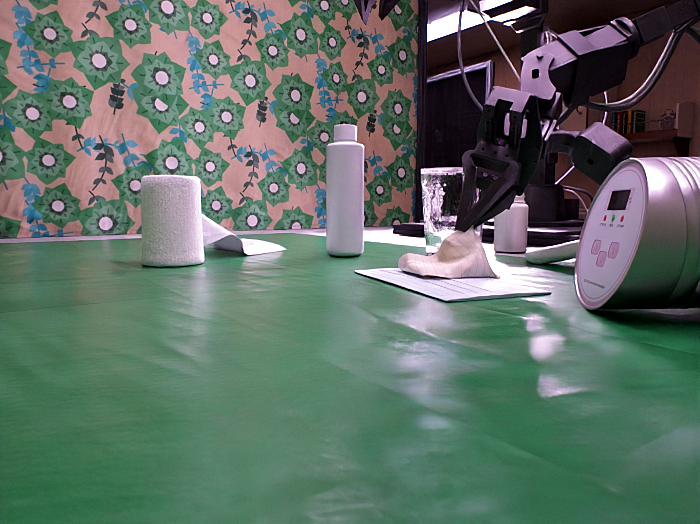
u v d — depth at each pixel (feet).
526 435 0.553
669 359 0.821
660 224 1.016
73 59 3.492
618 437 0.548
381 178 5.057
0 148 3.302
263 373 0.749
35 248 2.640
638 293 1.073
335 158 2.237
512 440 0.542
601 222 1.240
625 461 0.497
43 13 3.379
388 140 5.051
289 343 0.908
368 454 0.511
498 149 1.681
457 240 1.650
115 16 3.629
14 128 3.335
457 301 1.288
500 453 0.513
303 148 4.566
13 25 3.285
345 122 4.776
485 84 10.933
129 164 3.773
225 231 2.264
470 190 1.669
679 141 10.675
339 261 2.134
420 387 0.696
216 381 0.715
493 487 0.452
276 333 0.975
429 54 15.182
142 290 1.429
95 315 1.117
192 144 4.016
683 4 1.833
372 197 5.032
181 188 1.913
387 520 0.405
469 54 15.148
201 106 4.036
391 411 0.616
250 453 0.512
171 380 0.717
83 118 3.560
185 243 1.935
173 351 0.855
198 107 4.023
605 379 0.728
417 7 5.139
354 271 1.797
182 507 0.420
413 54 5.159
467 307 1.222
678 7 1.834
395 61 5.019
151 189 1.897
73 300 1.282
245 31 4.157
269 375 0.741
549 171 3.478
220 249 2.484
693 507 0.420
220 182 4.177
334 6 4.588
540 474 0.474
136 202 3.821
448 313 1.156
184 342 0.910
